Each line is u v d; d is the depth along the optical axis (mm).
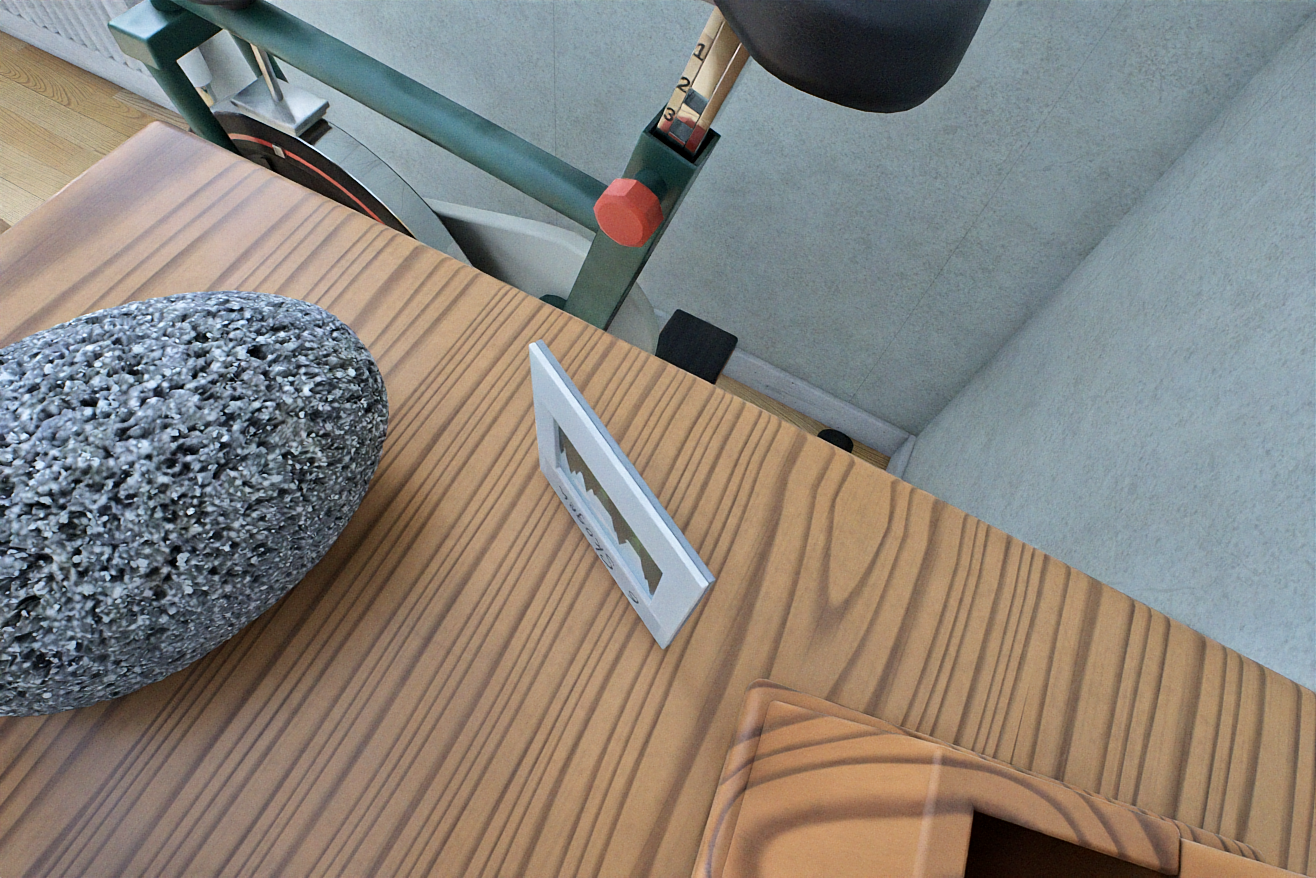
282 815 121
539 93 849
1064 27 532
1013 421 673
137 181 182
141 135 190
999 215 697
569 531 153
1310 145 384
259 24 517
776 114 725
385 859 120
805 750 107
